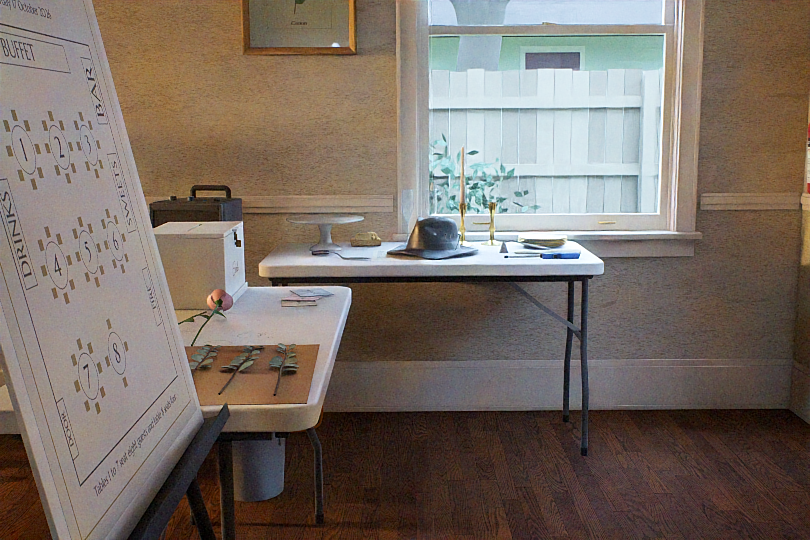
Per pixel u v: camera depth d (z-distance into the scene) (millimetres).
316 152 3829
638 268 3913
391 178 3848
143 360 1081
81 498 833
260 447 3014
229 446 1652
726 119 3816
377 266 3233
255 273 3908
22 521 2909
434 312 3938
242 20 3709
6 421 1609
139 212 1191
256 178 3845
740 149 3836
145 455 1019
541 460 3404
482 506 3000
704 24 3756
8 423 1609
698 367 3969
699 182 3857
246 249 3892
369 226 3879
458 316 3942
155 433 1067
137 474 983
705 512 2943
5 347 754
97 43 1171
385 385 3975
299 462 3400
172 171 3839
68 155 986
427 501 3043
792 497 3056
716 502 3020
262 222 3874
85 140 1049
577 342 3962
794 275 3921
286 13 3729
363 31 3753
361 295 3925
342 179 3847
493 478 3235
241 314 2399
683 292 3930
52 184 925
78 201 986
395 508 2989
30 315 811
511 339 3959
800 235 3894
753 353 3973
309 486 3174
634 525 2852
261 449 3017
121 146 1177
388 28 3752
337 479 3235
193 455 1087
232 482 1666
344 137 3820
